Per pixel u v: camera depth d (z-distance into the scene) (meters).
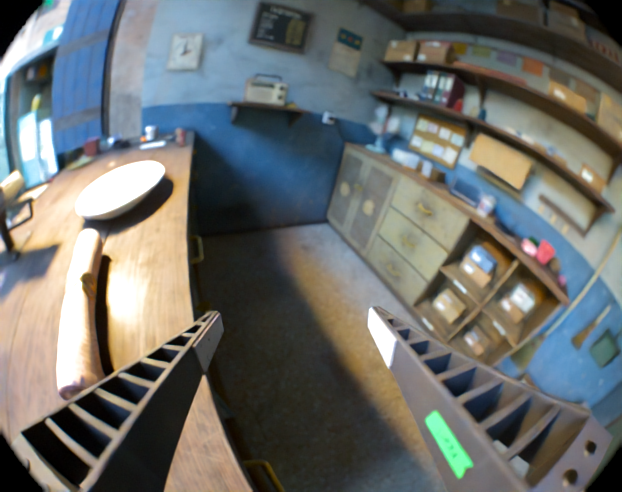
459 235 1.000
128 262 0.240
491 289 1.067
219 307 1.154
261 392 0.828
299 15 0.835
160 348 0.054
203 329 0.072
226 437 0.123
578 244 0.541
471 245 1.225
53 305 0.128
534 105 0.580
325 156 1.705
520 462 0.369
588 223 0.465
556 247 0.684
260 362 0.954
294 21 0.860
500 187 0.981
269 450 0.607
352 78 1.327
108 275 0.209
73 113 0.515
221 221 1.616
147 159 0.588
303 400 0.838
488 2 0.406
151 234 0.300
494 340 1.062
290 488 0.470
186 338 0.065
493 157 0.855
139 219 0.322
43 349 0.080
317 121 1.467
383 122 1.431
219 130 1.182
